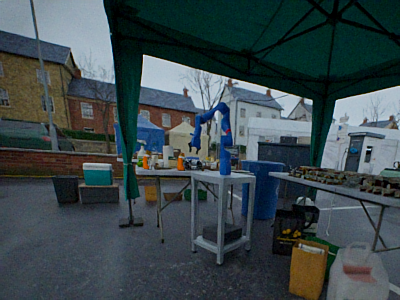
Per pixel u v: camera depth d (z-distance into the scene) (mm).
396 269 2014
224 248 1847
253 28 2403
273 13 2242
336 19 1598
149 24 2274
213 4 2118
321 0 1692
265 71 3023
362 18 2274
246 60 2852
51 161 5378
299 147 4736
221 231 1737
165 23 2307
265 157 5012
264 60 2971
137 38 2221
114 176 6106
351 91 3190
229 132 1841
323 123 3703
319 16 2377
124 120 2346
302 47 2756
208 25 2339
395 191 1467
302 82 3343
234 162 7290
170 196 3970
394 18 2128
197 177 1802
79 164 5659
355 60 2880
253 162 3035
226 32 2444
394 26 2205
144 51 2317
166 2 2084
